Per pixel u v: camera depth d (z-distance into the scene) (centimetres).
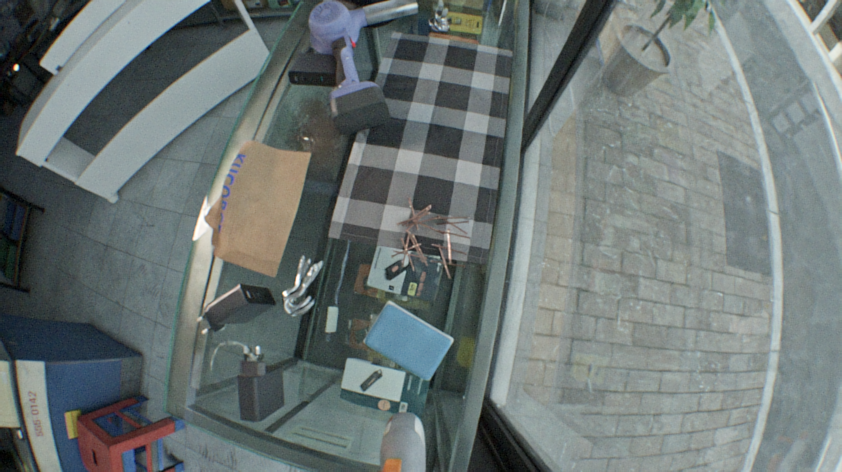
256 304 36.9
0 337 39.6
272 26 171.8
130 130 120.3
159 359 126.2
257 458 118.4
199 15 161.3
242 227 42.5
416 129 49.1
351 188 46.8
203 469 114.7
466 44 53.5
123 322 129.0
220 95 148.5
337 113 42.0
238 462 117.3
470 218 46.1
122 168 132.5
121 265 135.9
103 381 95.8
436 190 46.9
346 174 47.2
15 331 55.9
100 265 135.2
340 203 46.2
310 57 48.1
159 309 131.8
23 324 67.1
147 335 128.5
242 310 35.6
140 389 121.7
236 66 140.4
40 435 43.7
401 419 36.5
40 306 125.5
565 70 82.2
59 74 69.4
